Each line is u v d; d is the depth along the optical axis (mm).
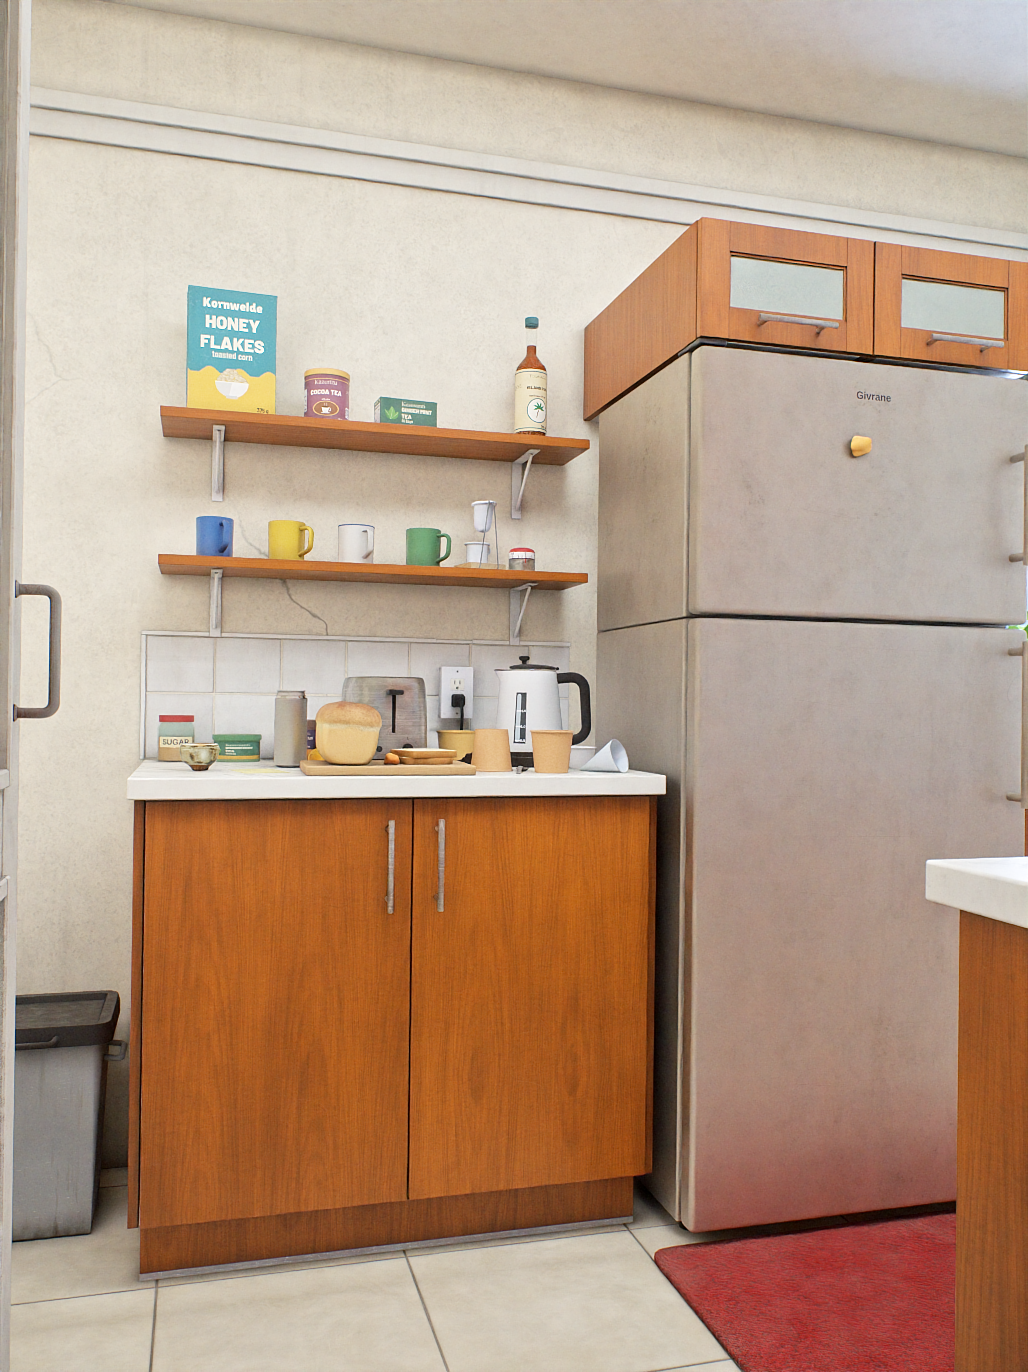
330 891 2033
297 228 2599
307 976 2022
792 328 2186
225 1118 1983
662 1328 1875
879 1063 2232
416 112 2675
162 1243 2016
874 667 2231
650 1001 2215
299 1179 2017
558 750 2199
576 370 2782
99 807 2480
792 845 2181
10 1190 1014
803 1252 2122
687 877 2155
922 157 3050
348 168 2617
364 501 2639
